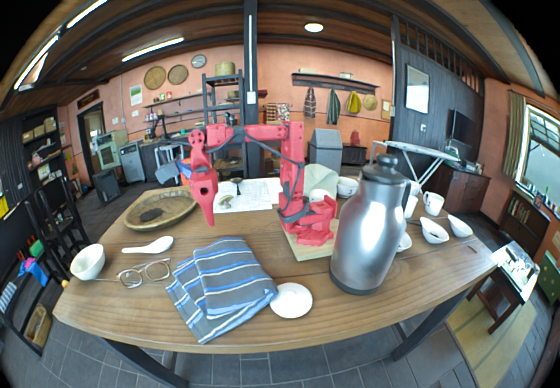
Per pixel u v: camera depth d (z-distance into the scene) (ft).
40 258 2.377
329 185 2.104
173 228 1.659
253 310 0.931
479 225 6.059
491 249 4.510
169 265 1.216
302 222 1.354
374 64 9.401
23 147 3.208
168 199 2.193
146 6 2.061
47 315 2.073
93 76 5.463
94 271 1.000
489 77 3.171
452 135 5.471
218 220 1.765
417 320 3.063
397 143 5.146
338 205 1.997
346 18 4.300
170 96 8.995
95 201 9.010
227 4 3.649
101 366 1.984
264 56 8.994
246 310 0.924
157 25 3.602
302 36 7.142
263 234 1.572
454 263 1.150
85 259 1.120
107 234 1.570
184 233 1.590
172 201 2.135
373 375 2.321
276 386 2.350
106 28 2.019
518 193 3.577
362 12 3.681
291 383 2.389
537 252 2.559
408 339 2.212
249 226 1.673
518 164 3.338
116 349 1.096
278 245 1.451
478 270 1.025
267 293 0.957
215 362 2.666
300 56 9.151
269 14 4.800
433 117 5.329
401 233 0.801
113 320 0.802
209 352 0.831
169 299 1.004
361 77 10.043
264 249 1.413
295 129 0.965
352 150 11.922
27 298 2.219
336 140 7.355
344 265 0.988
